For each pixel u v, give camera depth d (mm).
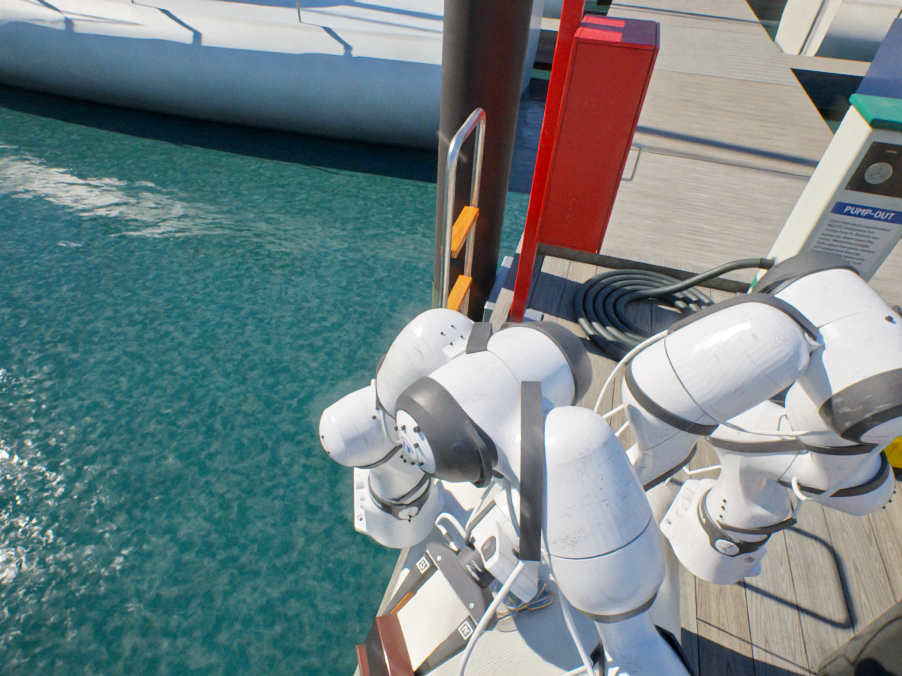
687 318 598
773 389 515
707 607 1545
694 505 1001
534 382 489
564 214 1873
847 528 1749
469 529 631
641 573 436
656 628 603
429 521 1026
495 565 559
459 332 575
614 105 1594
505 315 2403
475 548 634
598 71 1549
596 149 1694
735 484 844
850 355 500
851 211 2013
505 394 484
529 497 440
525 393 480
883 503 728
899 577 1631
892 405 469
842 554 1681
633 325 2421
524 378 494
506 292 2532
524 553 462
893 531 1746
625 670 572
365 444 762
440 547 663
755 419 789
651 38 1523
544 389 501
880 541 1718
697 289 2650
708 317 554
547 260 2874
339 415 766
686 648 1461
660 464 616
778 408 800
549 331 535
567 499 430
